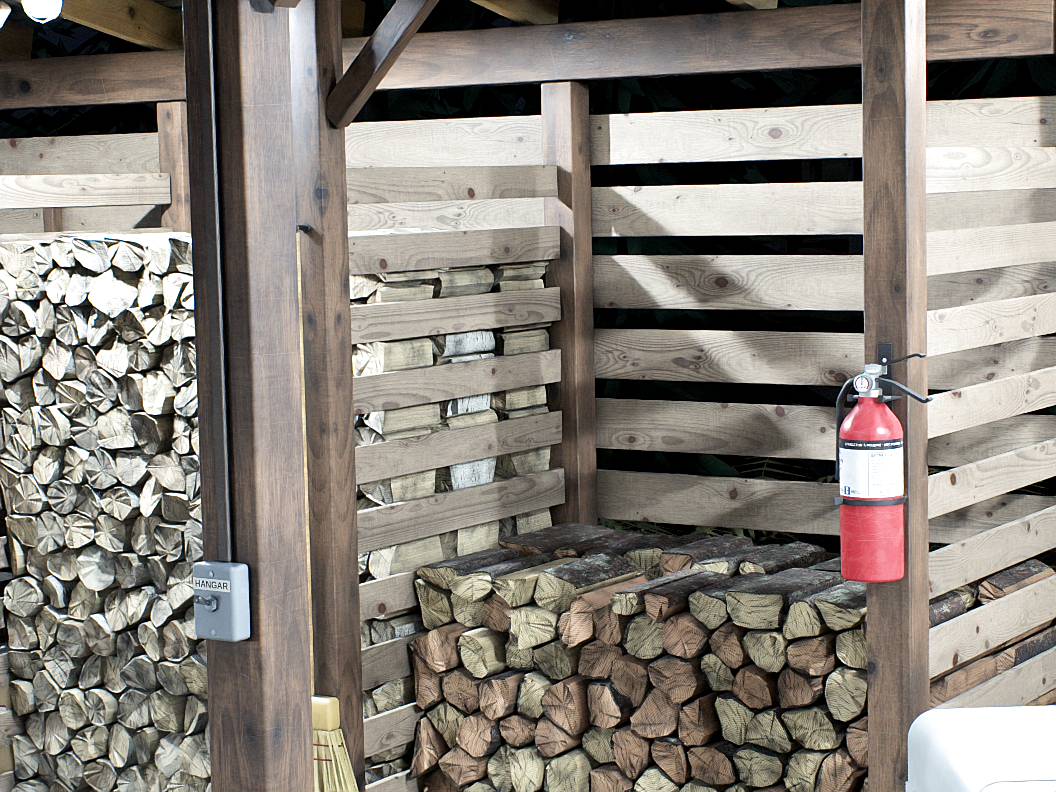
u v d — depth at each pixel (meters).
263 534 2.538
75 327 5.490
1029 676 4.656
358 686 4.844
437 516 5.129
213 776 2.601
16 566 5.694
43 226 6.604
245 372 2.519
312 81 4.674
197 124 2.525
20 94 6.486
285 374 2.560
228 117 2.499
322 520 4.767
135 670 5.487
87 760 5.632
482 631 4.970
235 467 2.540
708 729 4.634
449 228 5.818
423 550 5.138
